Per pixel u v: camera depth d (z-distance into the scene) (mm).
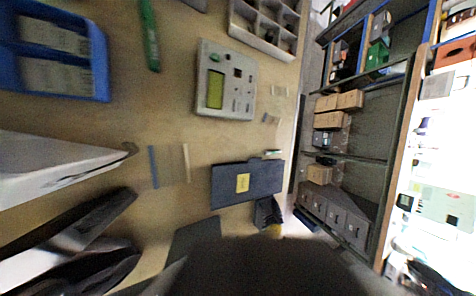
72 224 88
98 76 121
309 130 1539
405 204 719
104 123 137
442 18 743
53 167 78
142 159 158
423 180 878
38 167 73
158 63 147
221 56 159
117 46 135
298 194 1546
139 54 145
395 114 1087
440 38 751
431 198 787
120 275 125
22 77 108
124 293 197
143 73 148
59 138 123
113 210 119
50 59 114
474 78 769
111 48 133
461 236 776
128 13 136
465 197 685
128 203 138
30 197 71
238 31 181
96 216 104
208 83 156
